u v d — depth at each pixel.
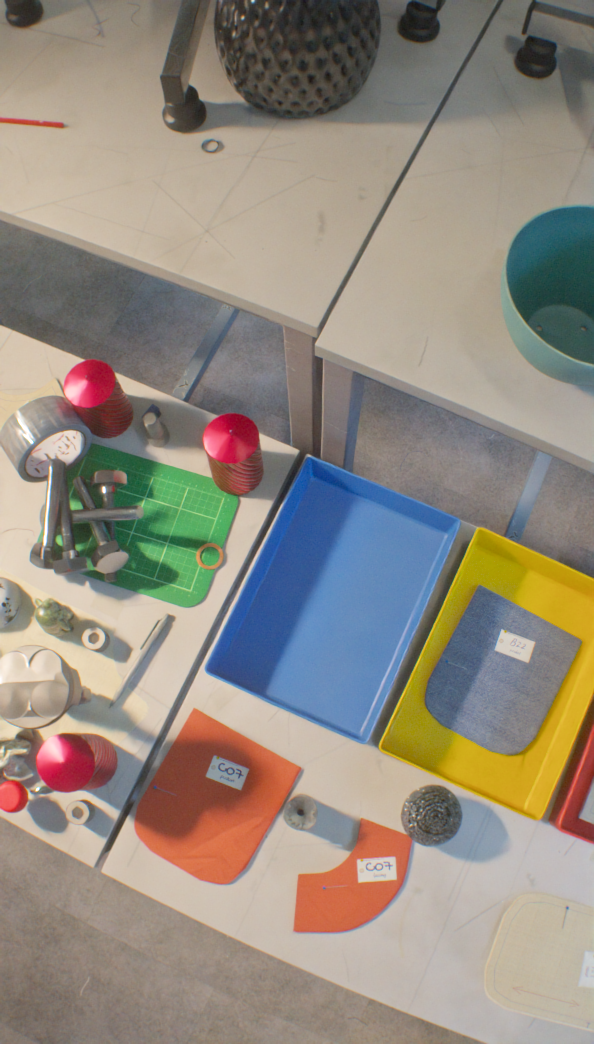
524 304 0.809
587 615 0.997
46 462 1.039
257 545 1.789
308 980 1.522
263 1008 1.504
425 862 0.914
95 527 0.989
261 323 1.949
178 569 1.013
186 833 0.919
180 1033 1.486
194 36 0.842
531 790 0.935
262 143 0.897
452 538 0.969
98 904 1.564
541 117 0.914
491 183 0.882
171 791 0.933
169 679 0.977
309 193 0.875
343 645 0.986
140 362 1.919
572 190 0.881
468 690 0.965
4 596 0.971
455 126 0.907
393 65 0.937
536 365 0.743
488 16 0.969
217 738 0.952
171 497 1.041
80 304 1.967
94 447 1.061
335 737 0.957
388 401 1.890
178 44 0.822
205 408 1.884
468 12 0.970
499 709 0.958
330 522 1.032
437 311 0.831
